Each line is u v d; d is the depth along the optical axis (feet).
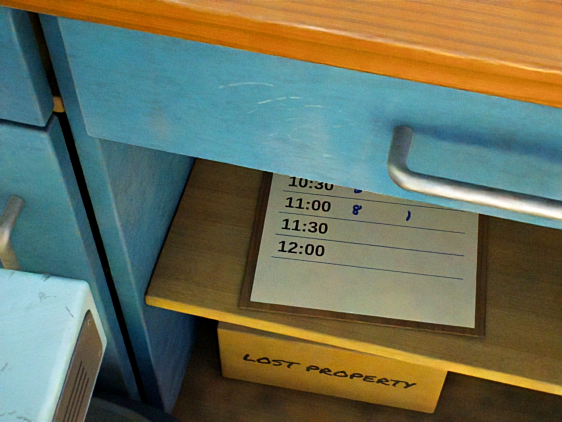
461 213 3.270
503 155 1.966
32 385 1.754
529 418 3.920
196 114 2.095
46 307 1.841
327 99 1.954
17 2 1.796
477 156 1.988
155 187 2.985
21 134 2.319
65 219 2.602
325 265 3.156
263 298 3.088
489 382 4.005
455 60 1.652
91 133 2.247
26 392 1.746
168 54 1.957
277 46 1.728
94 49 1.999
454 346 3.012
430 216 3.263
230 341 3.718
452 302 3.083
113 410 3.160
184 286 3.124
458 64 1.658
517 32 1.660
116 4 1.738
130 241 2.841
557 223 2.107
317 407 3.941
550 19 1.678
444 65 1.668
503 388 3.990
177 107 2.091
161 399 3.708
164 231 3.203
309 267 3.151
